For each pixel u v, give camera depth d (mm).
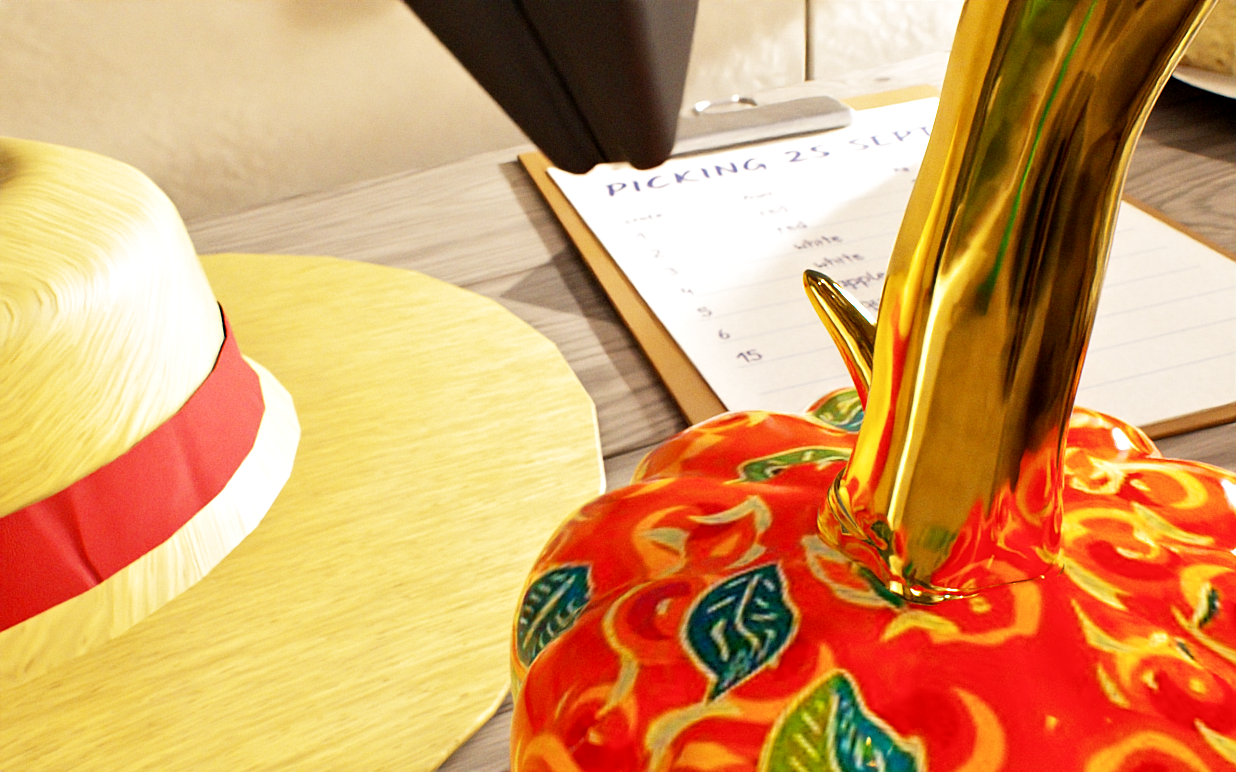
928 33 754
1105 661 158
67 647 311
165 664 309
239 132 621
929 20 750
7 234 310
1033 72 130
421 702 299
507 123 674
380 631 319
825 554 178
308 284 505
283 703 299
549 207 569
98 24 574
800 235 514
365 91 636
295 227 578
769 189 559
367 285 502
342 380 425
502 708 304
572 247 533
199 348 351
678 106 63
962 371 151
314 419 402
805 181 563
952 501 160
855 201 539
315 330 462
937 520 162
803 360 427
